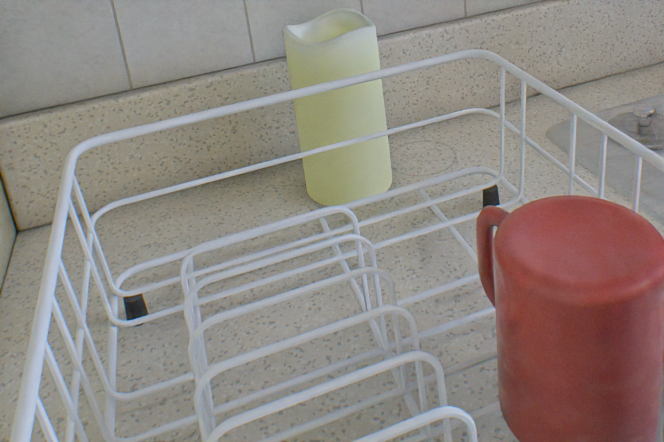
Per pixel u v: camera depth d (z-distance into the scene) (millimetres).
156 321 456
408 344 414
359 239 365
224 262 509
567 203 337
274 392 364
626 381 287
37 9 547
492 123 677
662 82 727
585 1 715
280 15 618
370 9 647
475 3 685
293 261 502
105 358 428
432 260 487
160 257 482
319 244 359
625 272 286
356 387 388
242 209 575
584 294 278
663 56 772
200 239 540
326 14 586
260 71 612
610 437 294
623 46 748
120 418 384
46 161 567
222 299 470
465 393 377
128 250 535
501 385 329
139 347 435
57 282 506
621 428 293
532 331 292
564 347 285
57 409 394
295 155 501
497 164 602
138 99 580
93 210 591
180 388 400
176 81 600
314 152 505
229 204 584
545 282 285
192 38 596
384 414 369
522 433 316
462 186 574
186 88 592
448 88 684
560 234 317
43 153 564
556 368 290
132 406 391
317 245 358
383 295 458
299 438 360
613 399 288
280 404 265
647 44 759
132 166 593
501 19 685
